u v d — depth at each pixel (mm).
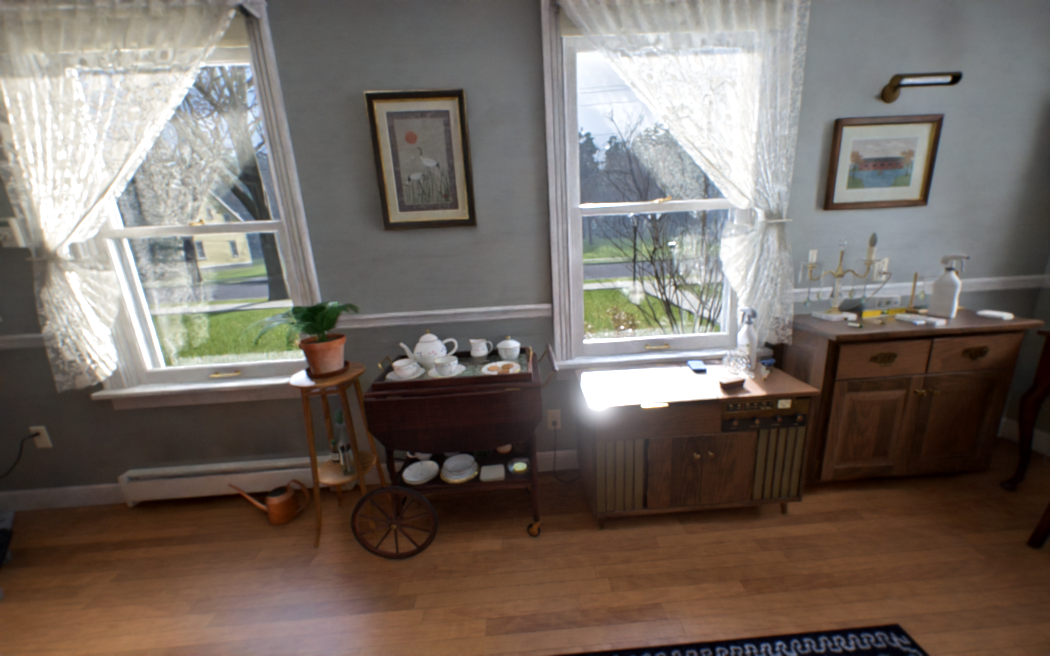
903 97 1702
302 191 1665
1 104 1530
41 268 1554
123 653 1217
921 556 1417
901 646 1119
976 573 1339
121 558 1601
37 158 1476
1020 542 1455
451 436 1413
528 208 1731
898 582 1321
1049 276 1910
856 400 1634
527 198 1720
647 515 1690
